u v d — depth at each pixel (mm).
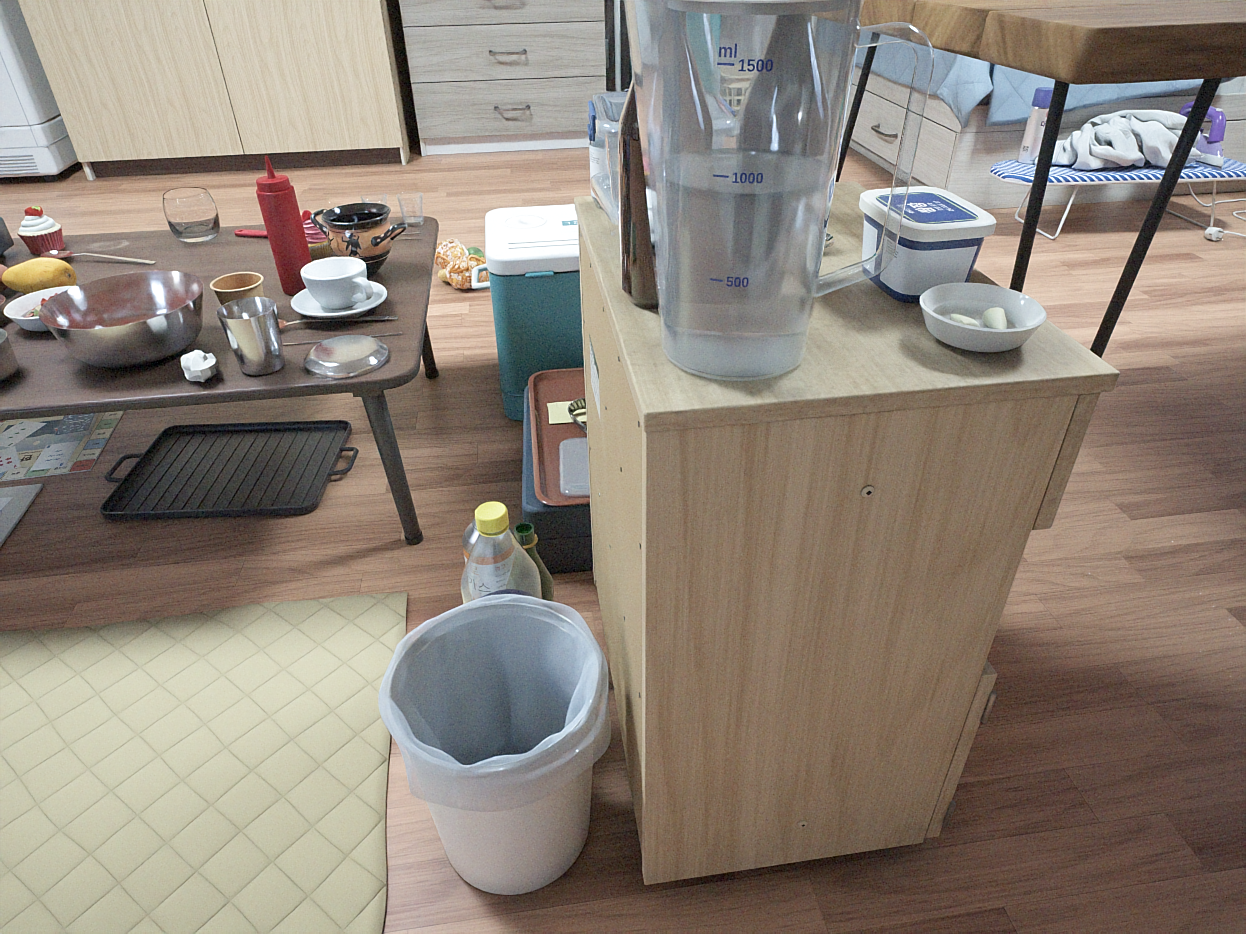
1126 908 808
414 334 1167
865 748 726
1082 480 1408
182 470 1459
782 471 536
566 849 819
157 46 2873
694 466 523
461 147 3362
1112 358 1783
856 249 720
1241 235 2401
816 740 709
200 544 1294
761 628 618
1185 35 618
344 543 1291
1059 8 715
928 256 594
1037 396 526
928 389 511
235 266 1403
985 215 597
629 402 578
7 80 2850
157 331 1052
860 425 524
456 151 3368
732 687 652
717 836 772
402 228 1306
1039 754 955
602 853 862
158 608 1175
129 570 1244
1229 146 2666
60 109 2938
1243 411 1591
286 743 977
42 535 1318
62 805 913
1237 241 2386
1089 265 2242
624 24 3577
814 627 626
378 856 859
